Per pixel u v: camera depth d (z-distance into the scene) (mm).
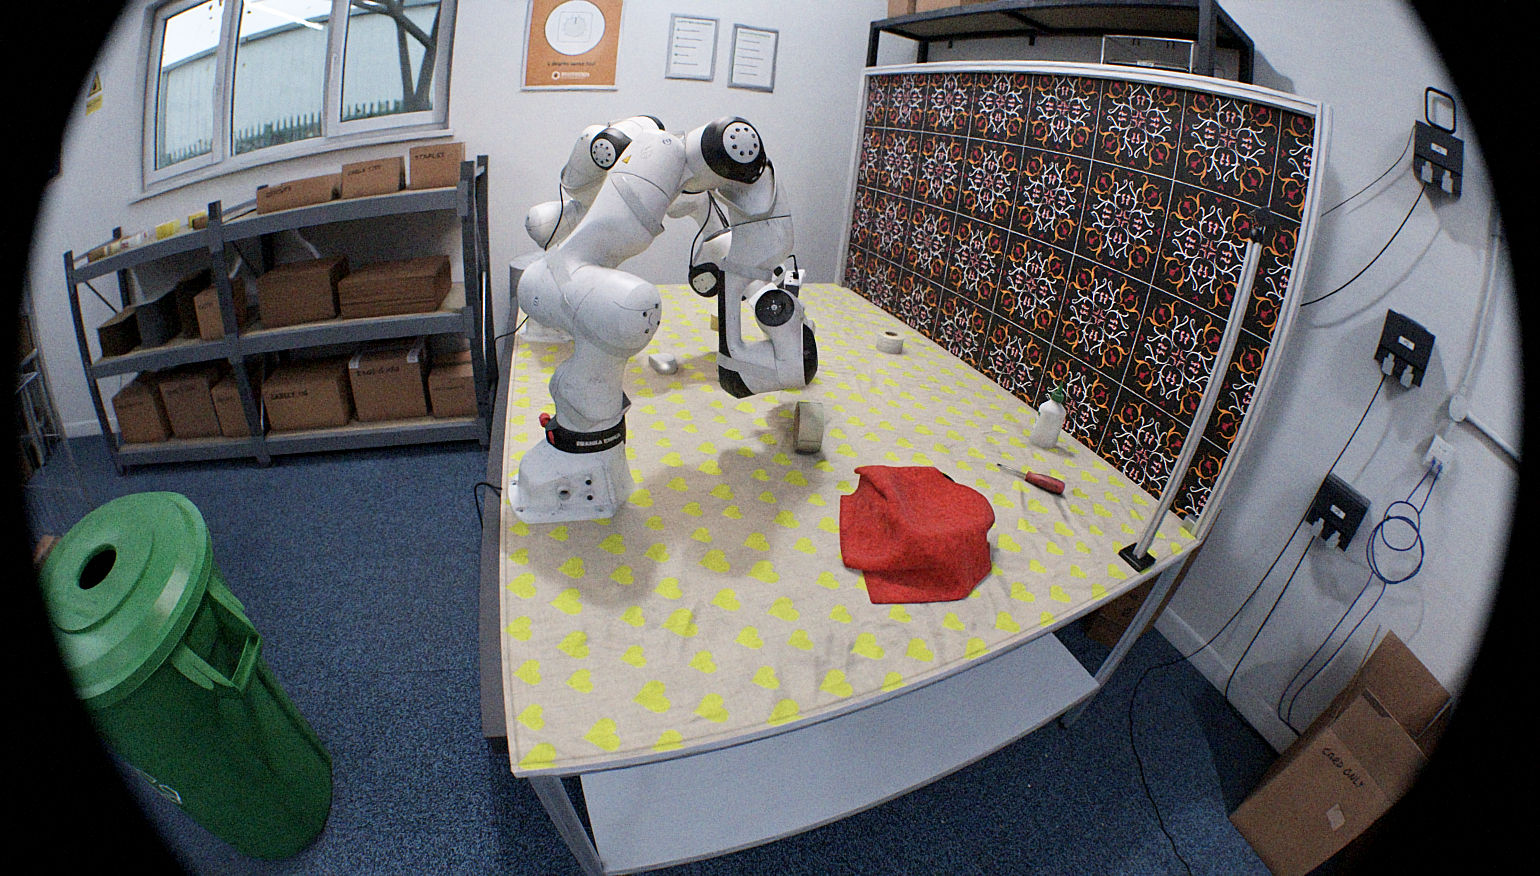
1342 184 859
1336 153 850
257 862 517
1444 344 611
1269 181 716
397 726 1046
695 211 1309
